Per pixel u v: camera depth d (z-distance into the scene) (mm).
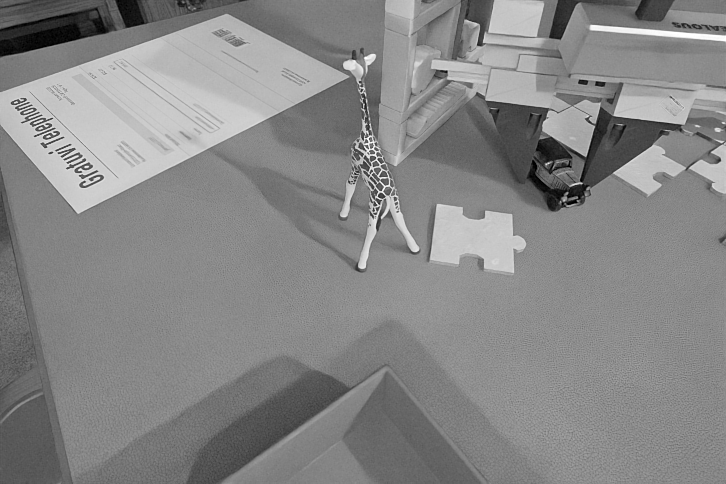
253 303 281
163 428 231
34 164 368
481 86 448
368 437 226
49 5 1317
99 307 279
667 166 368
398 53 301
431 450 203
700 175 362
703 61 220
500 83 300
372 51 502
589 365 256
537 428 232
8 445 387
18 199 341
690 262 306
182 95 438
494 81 301
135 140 390
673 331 270
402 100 323
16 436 392
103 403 239
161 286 289
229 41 513
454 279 295
